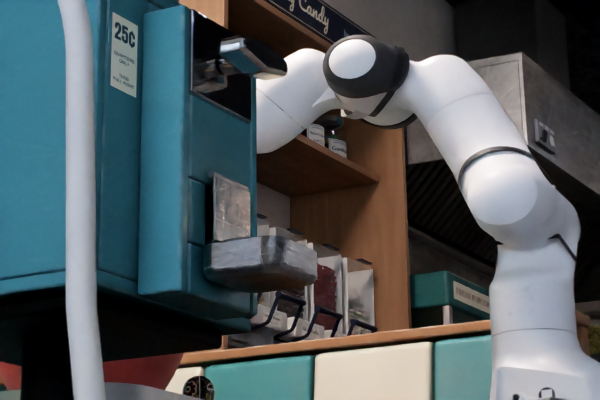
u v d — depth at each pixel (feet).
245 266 3.490
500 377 6.796
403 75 7.397
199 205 3.612
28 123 3.611
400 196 15.427
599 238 21.491
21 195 3.557
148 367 6.776
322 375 10.324
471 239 19.080
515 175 6.853
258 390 10.510
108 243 3.480
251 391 10.533
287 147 14.471
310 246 14.320
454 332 9.992
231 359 10.728
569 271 7.057
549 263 7.094
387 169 15.586
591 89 24.043
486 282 20.155
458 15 20.703
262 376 10.539
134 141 3.642
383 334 10.222
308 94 7.674
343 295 14.751
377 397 10.070
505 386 6.770
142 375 6.764
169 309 3.671
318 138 15.074
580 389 6.556
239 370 10.643
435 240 18.584
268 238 3.487
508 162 6.981
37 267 3.474
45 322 3.581
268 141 7.708
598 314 22.040
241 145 3.828
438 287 15.189
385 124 7.811
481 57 20.353
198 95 3.696
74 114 2.724
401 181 15.471
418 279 15.316
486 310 15.856
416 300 15.259
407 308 15.031
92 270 2.564
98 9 3.618
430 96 7.390
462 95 7.327
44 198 3.523
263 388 10.498
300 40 14.238
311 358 10.442
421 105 7.434
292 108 7.670
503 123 7.272
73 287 2.537
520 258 7.179
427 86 7.413
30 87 3.641
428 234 18.441
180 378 10.845
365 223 15.522
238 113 3.837
